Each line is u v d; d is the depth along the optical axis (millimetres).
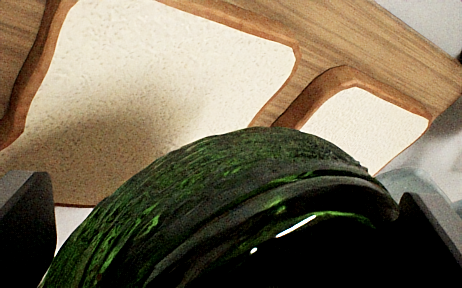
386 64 246
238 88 199
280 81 205
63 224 281
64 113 175
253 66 192
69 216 277
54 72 159
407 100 265
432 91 283
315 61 224
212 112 204
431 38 273
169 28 163
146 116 191
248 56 187
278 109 242
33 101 165
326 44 218
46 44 151
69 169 199
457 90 293
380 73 250
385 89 249
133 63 169
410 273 97
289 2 191
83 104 175
